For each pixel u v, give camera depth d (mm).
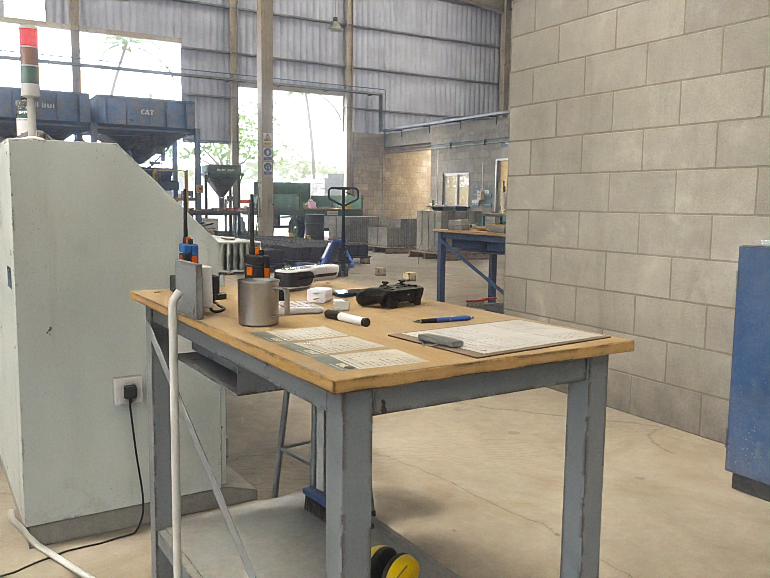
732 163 3145
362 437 1046
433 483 2743
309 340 1257
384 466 2913
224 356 1429
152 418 1887
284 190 20857
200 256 2377
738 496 2657
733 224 3154
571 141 3950
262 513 2023
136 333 2292
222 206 19801
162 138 17597
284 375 1195
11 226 2089
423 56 23757
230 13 20307
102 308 2230
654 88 3473
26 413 2145
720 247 3212
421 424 3471
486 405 3812
